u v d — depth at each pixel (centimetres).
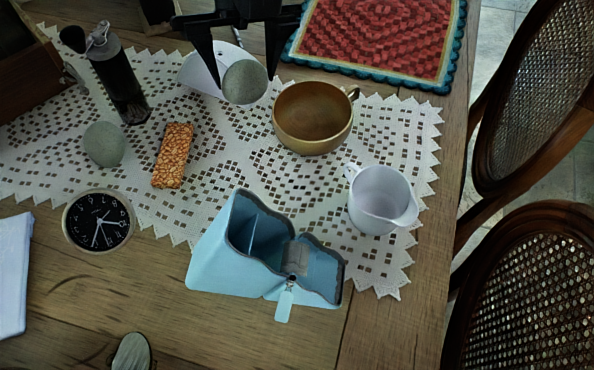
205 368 53.4
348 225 62.5
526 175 67.5
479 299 72.5
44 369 53.8
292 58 79.2
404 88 75.8
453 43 80.5
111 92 65.8
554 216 54.4
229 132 71.7
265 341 54.8
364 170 58.8
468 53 79.7
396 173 58.7
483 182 88.3
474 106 110.5
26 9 89.0
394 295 57.2
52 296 58.4
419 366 52.9
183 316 56.7
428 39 81.3
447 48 80.0
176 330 55.8
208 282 53.7
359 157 68.4
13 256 60.1
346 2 87.3
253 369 53.2
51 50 68.0
